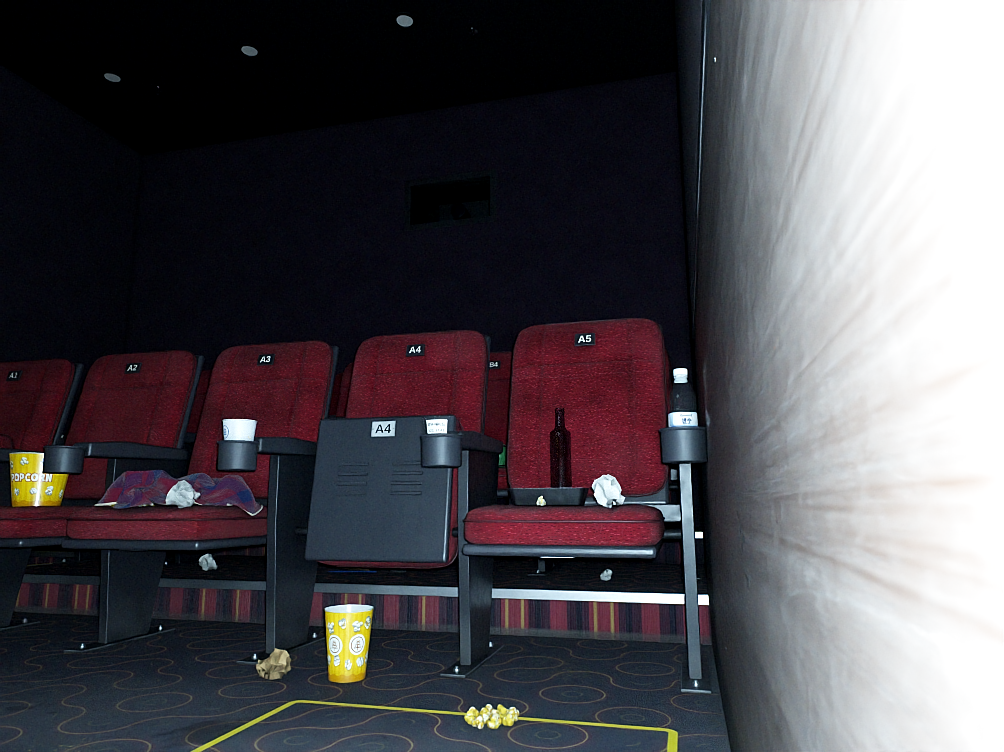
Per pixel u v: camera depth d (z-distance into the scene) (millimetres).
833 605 264
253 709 1504
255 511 2090
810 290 278
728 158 632
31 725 1399
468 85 4823
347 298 5039
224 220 5443
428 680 1746
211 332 5298
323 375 2534
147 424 2636
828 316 247
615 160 4679
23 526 2031
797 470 332
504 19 4166
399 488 2085
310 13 4111
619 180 4648
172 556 3901
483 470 2081
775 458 410
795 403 328
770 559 461
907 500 169
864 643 219
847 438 228
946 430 142
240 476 2217
